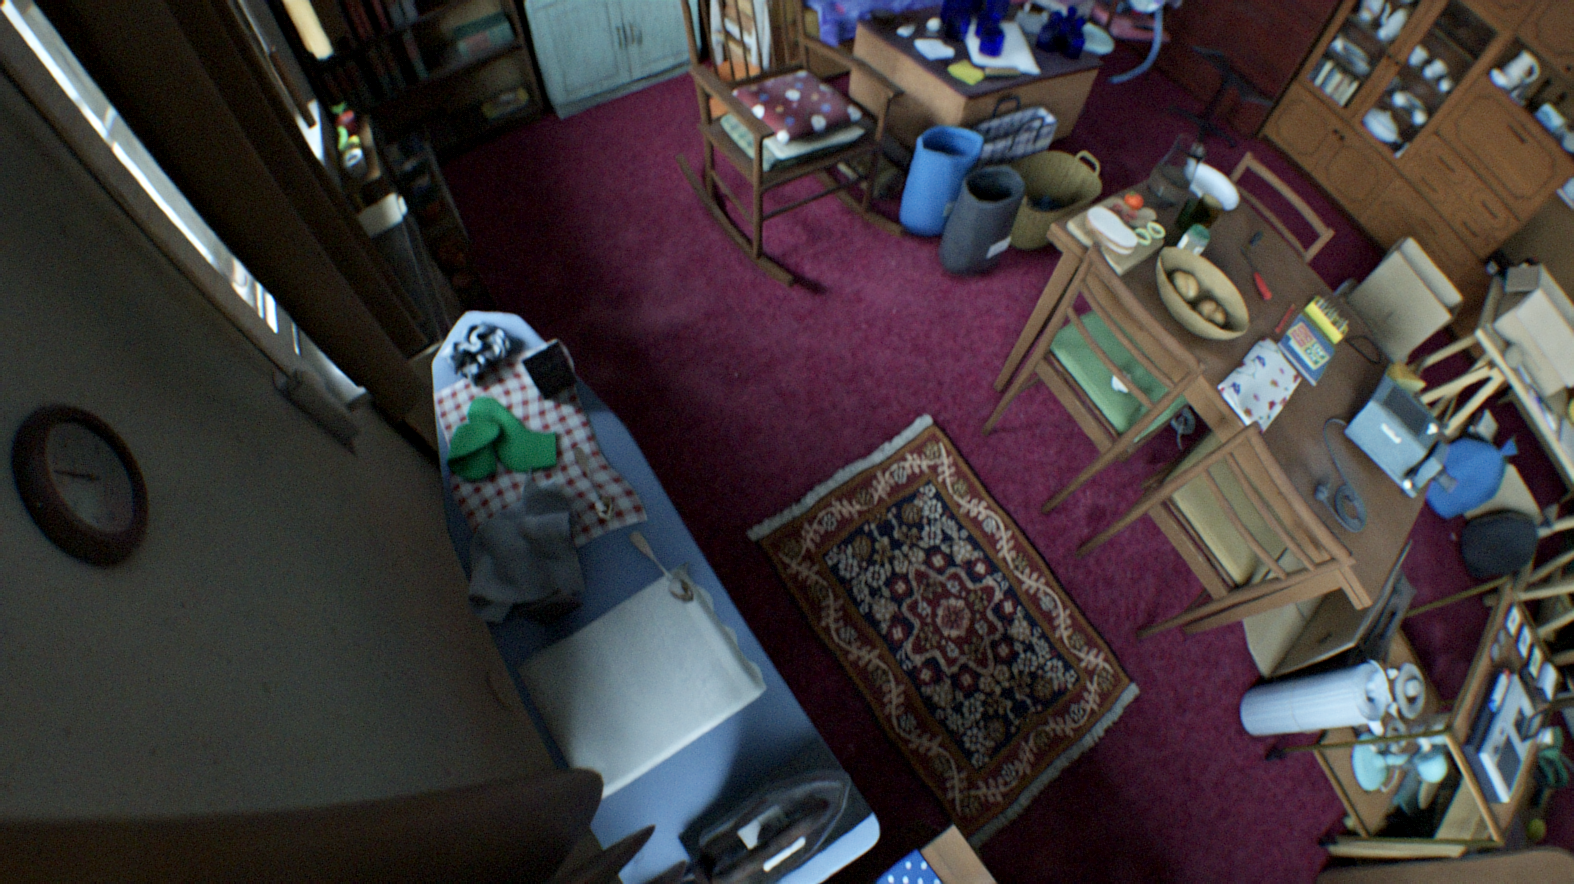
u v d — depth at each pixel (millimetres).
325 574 713
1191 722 1607
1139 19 2800
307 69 1823
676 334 2116
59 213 347
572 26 2246
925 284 2256
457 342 1026
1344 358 1283
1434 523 1922
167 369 507
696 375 2048
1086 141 2758
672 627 864
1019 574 1794
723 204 2400
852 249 2315
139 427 426
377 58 1921
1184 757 1562
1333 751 1361
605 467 964
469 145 2542
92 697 255
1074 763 1564
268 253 492
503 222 2346
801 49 1994
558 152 2545
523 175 2476
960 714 1619
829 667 1672
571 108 2649
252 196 441
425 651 911
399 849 230
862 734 1597
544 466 955
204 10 326
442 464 956
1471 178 1900
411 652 857
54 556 266
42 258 316
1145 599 1773
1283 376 1230
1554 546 1890
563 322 2128
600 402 1014
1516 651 994
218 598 462
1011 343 2159
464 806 305
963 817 1495
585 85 2542
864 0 2449
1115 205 1405
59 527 271
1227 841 1443
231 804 342
